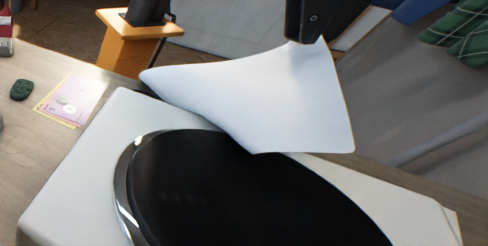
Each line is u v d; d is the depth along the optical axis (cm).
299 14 27.5
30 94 43.7
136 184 21.7
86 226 20.6
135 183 21.7
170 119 29.5
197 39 225.6
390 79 88.6
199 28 220.2
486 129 57.5
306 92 22.3
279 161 23.4
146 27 62.5
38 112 40.3
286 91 23.4
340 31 26.0
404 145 72.3
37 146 35.4
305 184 21.7
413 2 80.5
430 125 68.8
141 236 19.5
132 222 20.3
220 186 21.7
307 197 20.8
